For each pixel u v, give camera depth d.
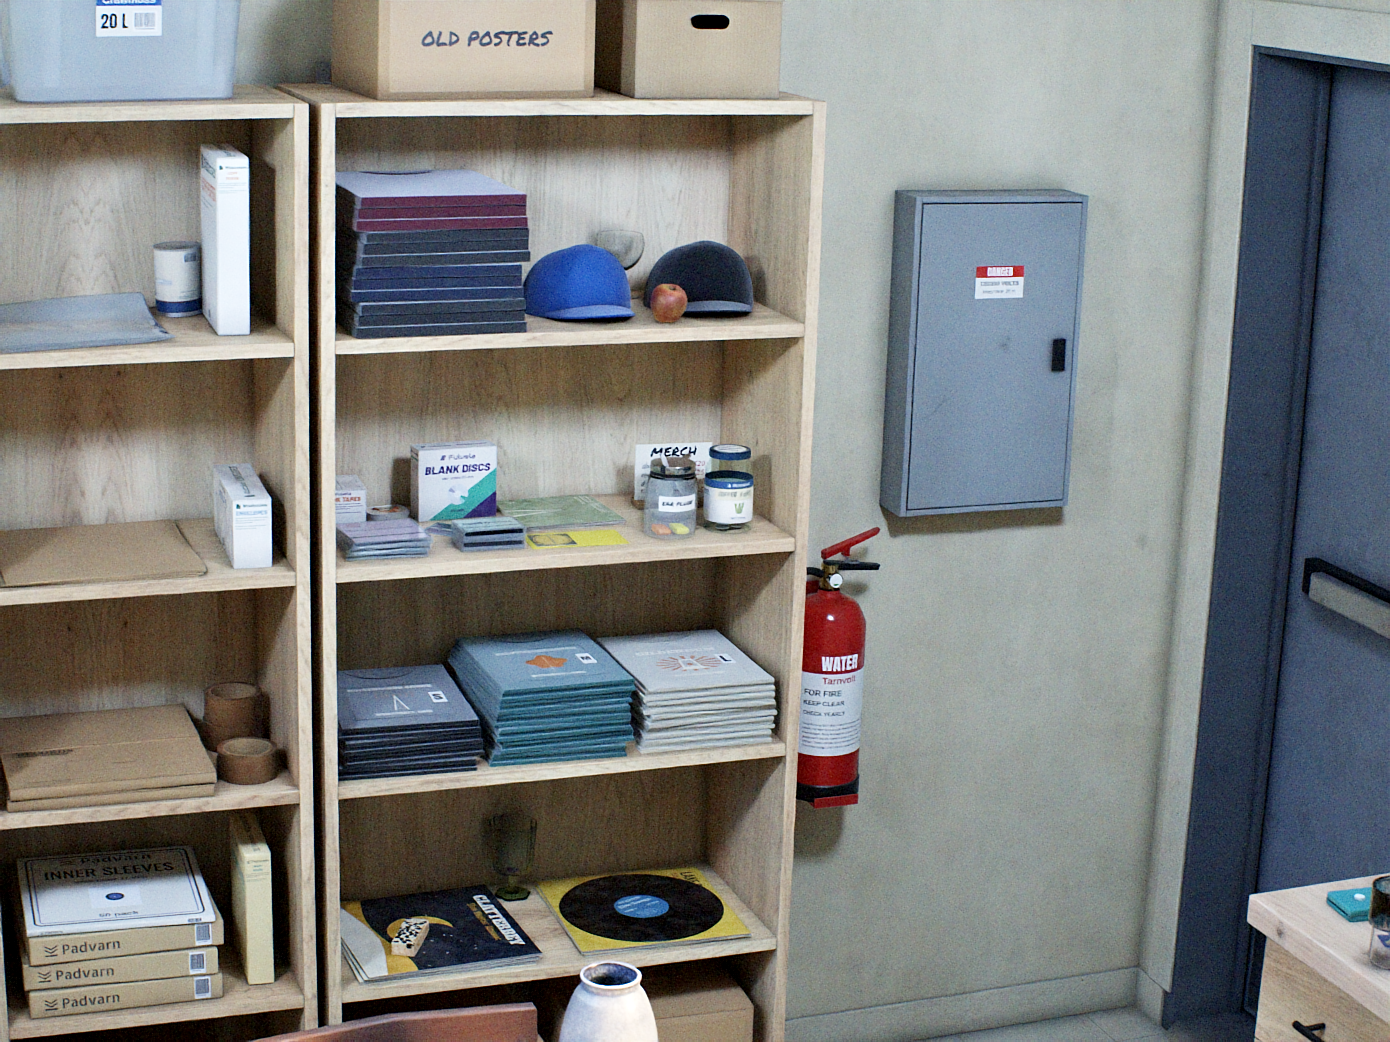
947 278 4.407
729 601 4.403
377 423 4.168
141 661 4.122
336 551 3.922
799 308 4.015
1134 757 4.935
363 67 3.758
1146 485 4.782
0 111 3.462
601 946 4.190
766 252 4.138
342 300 3.865
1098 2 4.485
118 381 3.991
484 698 4.068
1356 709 4.575
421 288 3.773
